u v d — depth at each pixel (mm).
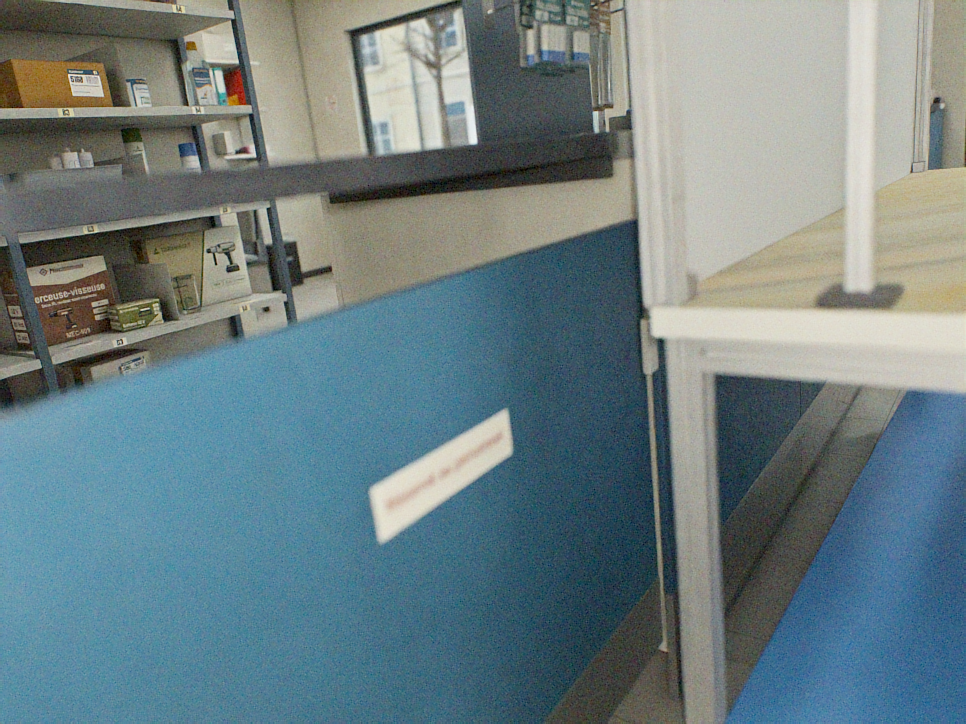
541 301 835
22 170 2459
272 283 6685
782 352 690
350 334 598
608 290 969
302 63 7125
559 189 1100
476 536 759
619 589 1054
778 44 1015
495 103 1212
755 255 979
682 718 1196
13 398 2478
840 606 1058
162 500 474
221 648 516
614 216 1060
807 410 1887
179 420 480
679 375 761
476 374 742
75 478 428
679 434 779
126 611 458
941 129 4266
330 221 1399
